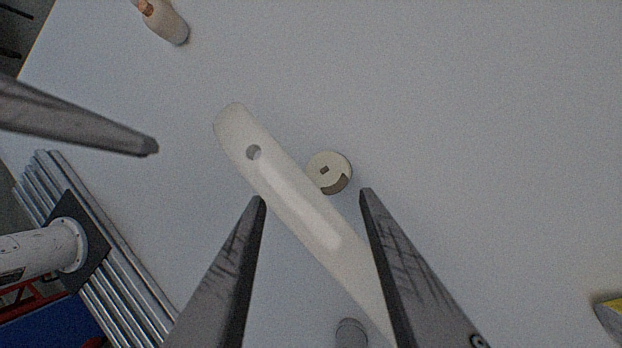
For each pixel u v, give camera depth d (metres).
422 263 0.062
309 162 0.275
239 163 0.088
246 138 0.089
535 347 0.310
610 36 0.277
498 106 0.311
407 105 0.341
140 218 0.492
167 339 0.052
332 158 0.267
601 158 0.284
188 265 0.462
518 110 0.305
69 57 0.531
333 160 0.267
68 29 0.528
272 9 0.392
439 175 0.333
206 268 0.451
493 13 0.308
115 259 0.463
